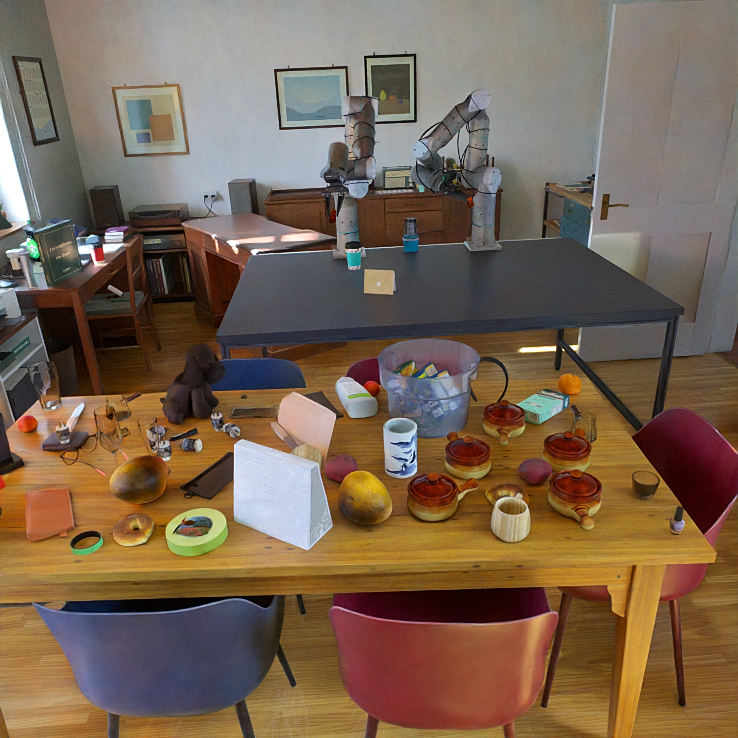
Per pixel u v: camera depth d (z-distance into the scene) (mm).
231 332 2549
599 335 4093
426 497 1521
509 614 1669
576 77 5506
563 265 3234
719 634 2139
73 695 2026
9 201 4539
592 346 4122
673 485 1970
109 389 4102
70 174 5352
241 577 1499
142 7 5106
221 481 1723
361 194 3398
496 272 3169
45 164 4895
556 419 1974
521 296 2811
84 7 5083
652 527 1491
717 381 3850
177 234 5451
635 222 3800
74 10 5088
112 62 5255
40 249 3562
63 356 3944
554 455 1685
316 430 1803
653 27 3370
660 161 3674
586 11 5300
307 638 2195
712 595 2297
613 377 3959
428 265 3339
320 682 2032
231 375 2431
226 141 5558
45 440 1947
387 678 1334
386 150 5665
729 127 3617
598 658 2071
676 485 1956
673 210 3783
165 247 5489
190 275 5704
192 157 5596
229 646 1379
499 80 5481
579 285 2921
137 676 1383
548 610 1467
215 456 1858
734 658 2050
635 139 3615
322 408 1800
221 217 5135
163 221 5383
